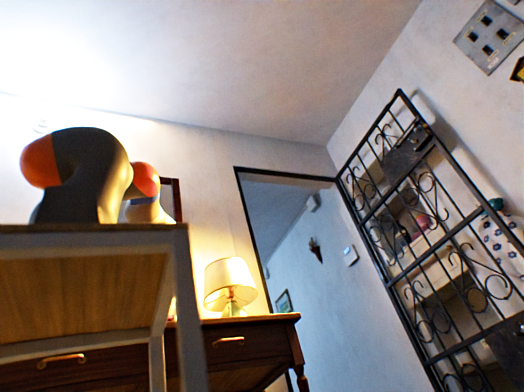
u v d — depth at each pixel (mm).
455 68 2166
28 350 845
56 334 868
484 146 1975
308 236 3469
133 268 733
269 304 2006
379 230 2469
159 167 2346
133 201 1403
